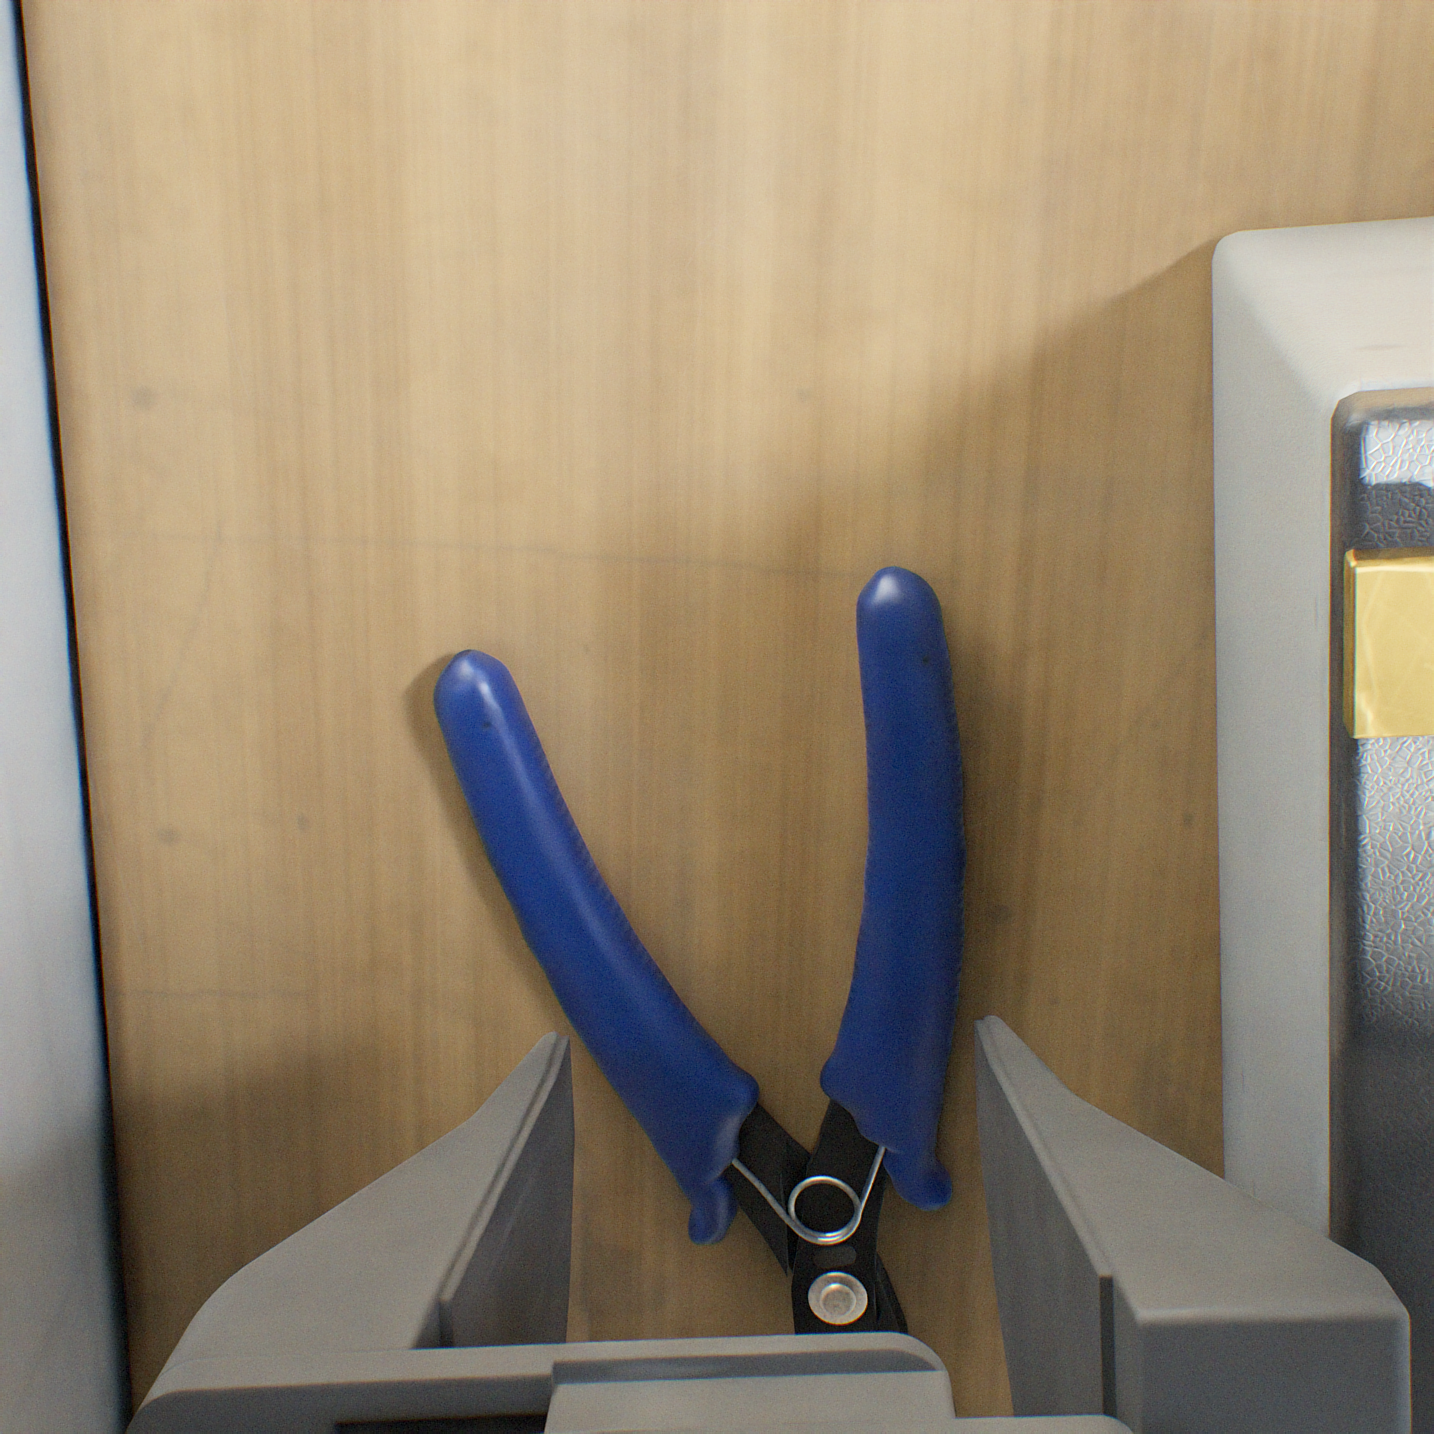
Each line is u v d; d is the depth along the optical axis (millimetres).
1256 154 249
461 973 293
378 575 276
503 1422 166
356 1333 171
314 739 284
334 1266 184
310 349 267
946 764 267
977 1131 293
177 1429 164
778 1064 293
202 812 289
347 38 255
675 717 278
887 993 277
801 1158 291
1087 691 272
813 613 272
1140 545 265
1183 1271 176
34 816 281
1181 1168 197
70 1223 302
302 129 258
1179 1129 290
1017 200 253
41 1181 291
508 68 254
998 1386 305
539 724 280
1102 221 253
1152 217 252
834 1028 290
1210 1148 290
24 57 267
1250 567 227
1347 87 246
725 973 289
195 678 282
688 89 253
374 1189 201
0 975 274
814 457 265
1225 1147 285
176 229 264
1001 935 283
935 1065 281
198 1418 164
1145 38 246
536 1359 165
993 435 262
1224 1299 171
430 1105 300
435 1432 166
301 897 291
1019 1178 214
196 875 292
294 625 279
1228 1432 170
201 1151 305
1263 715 222
